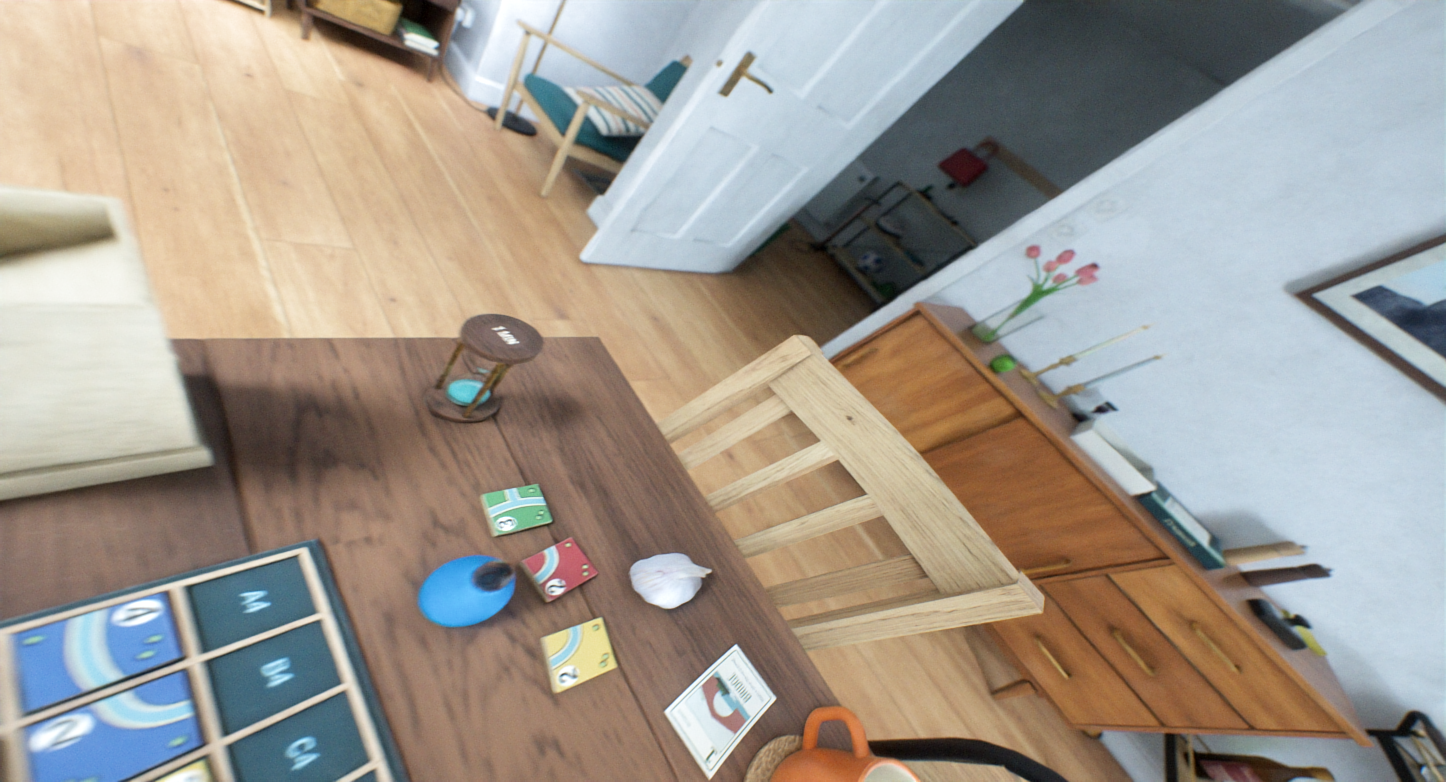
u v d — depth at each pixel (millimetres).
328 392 372
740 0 1545
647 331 1866
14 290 198
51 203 194
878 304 3919
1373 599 1249
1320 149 1194
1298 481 1304
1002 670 1661
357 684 268
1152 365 1465
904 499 488
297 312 1132
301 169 1445
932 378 1501
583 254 1922
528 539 380
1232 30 2097
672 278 2272
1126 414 1525
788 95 1551
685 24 2455
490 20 2149
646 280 2126
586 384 529
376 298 1280
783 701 405
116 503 268
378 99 1929
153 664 228
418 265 1443
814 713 366
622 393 551
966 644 1649
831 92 1644
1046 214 1567
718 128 1555
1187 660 1180
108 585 246
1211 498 1424
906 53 1623
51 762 197
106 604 235
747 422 595
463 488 379
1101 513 1247
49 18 1312
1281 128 1230
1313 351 1252
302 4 1813
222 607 259
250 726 235
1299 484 1304
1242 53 2185
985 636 1737
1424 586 1192
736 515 1466
